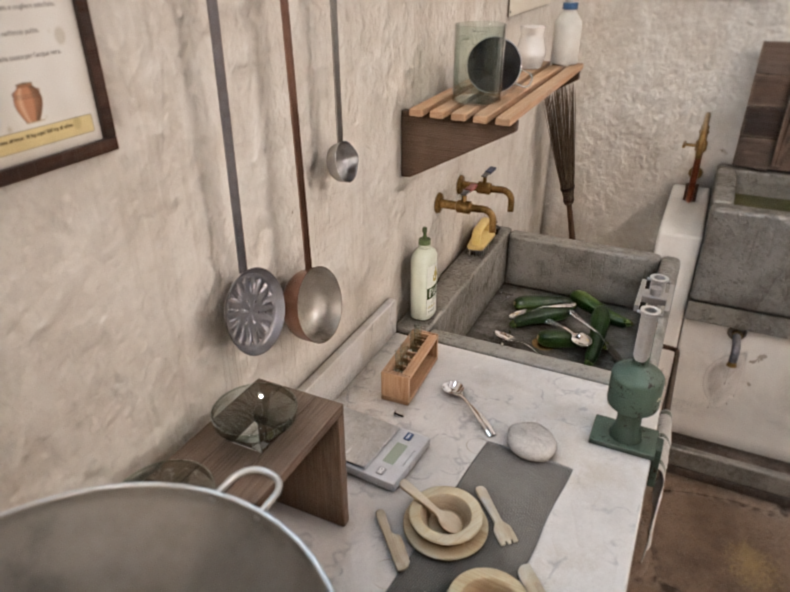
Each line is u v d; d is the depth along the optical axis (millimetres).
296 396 962
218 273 948
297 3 990
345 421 1233
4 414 681
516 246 2085
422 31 1410
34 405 711
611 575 967
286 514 1070
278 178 1036
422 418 1282
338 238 1256
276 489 393
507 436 1204
